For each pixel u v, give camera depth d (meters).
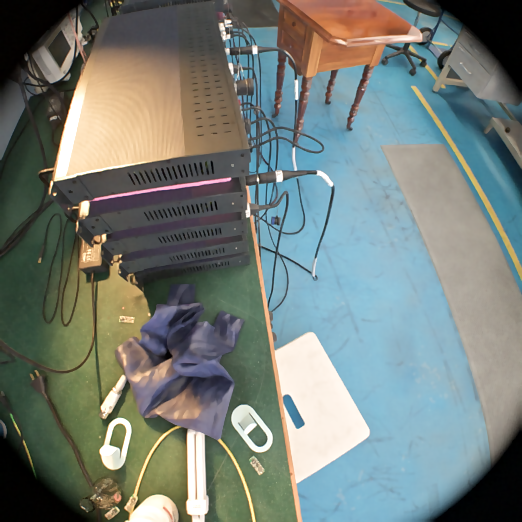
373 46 1.226
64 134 0.308
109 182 0.303
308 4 1.073
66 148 0.298
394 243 1.414
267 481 0.416
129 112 0.325
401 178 1.599
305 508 0.926
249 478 0.417
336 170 1.608
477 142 1.798
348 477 0.974
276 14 2.479
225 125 0.317
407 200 1.531
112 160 0.291
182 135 0.308
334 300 1.275
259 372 0.488
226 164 0.317
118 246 0.411
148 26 0.428
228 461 0.427
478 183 1.626
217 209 0.384
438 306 1.276
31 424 0.428
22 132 0.737
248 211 0.519
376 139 1.737
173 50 0.389
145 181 0.332
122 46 0.397
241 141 0.315
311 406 0.692
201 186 0.360
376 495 0.944
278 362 0.736
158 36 0.410
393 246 1.406
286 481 0.416
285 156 1.640
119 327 0.512
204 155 0.298
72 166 0.287
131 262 0.458
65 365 0.477
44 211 0.617
